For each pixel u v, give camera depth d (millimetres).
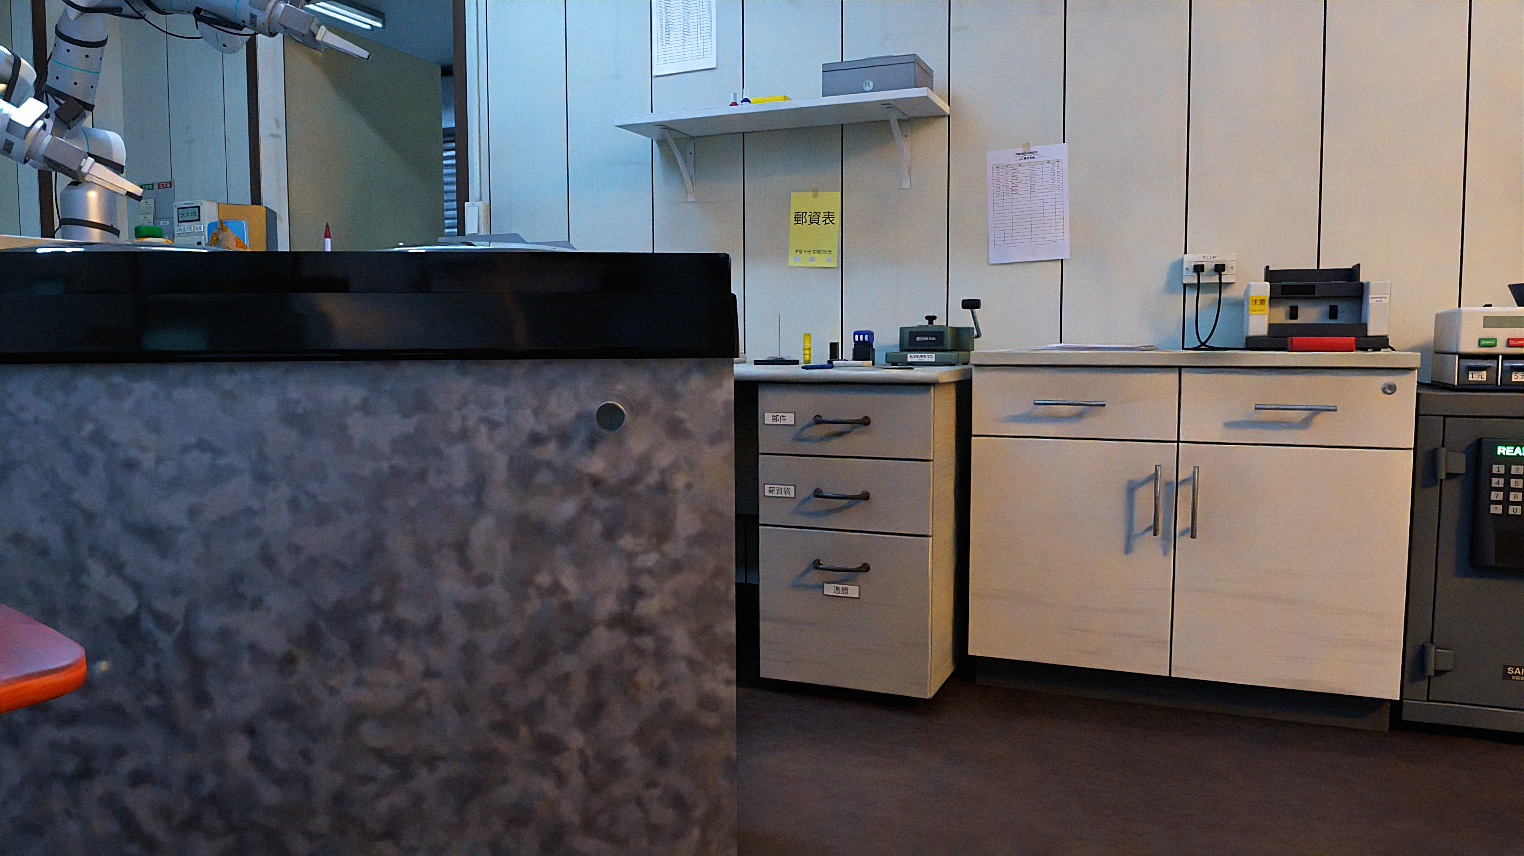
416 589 1075
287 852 1080
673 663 1119
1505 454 1969
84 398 1015
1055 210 2714
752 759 2012
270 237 2460
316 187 4058
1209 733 2125
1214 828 1706
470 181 3423
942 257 2840
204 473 1037
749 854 1634
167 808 1059
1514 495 1965
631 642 1110
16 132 2000
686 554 1110
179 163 3945
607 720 1114
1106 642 2274
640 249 3198
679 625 1116
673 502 1104
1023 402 2302
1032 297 2756
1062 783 1891
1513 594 2004
